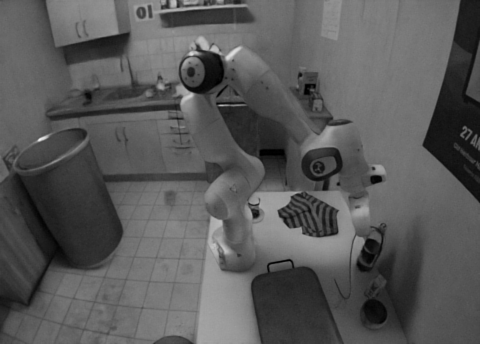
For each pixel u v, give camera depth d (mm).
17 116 1629
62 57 2176
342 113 1184
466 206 441
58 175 1249
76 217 1427
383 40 758
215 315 722
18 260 1276
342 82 1159
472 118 413
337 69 1211
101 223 1618
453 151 483
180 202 2285
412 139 651
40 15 1735
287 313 719
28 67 1700
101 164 2355
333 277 818
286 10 2070
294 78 2238
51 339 1176
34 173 1154
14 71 1536
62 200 1320
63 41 1873
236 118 2060
